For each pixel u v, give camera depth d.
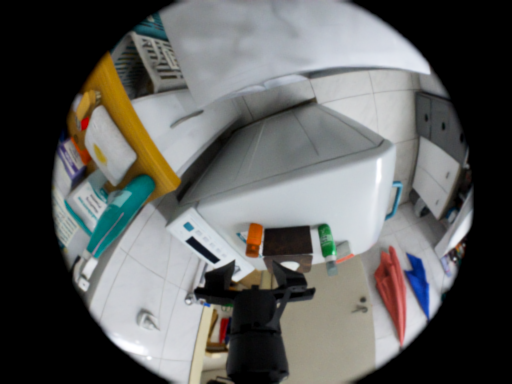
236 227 0.380
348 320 0.719
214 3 0.064
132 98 0.521
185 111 0.379
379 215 0.323
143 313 0.262
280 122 0.686
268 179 0.313
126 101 0.178
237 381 0.063
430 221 0.940
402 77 0.551
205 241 0.421
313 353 0.630
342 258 0.364
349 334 0.627
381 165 0.233
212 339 2.121
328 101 0.832
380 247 1.140
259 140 0.573
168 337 0.294
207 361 1.632
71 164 0.202
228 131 1.045
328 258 0.275
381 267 0.991
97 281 0.195
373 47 0.081
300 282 0.178
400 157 0.977
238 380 0.065
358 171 0.247
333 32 0.083
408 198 1.248
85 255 0.112
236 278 0.557
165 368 0.186
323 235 0.318
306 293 0.177
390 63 0.087
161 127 0.286
